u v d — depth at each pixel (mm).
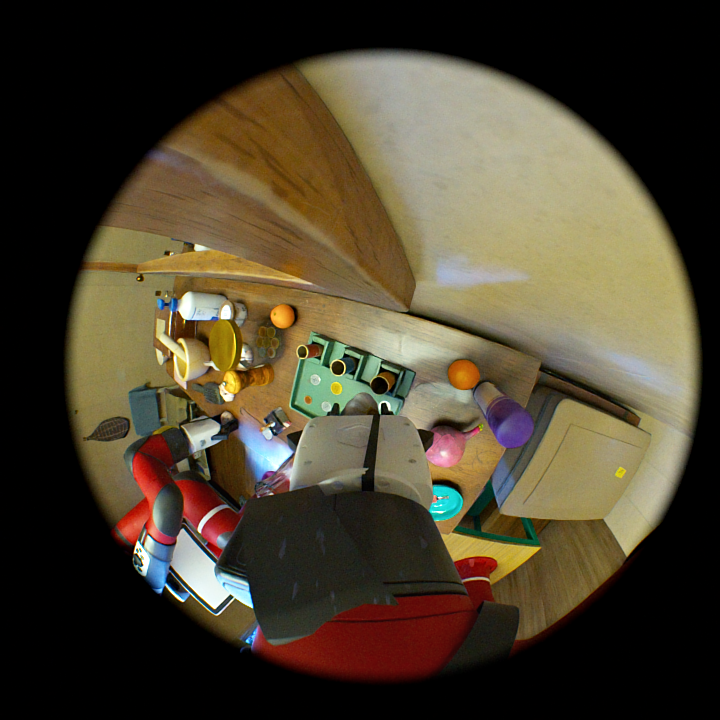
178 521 187
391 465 123
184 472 374
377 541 56
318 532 57
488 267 87
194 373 444
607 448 364
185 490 328
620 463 343
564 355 236
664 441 247
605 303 54
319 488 90
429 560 51
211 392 492
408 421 189
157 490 178
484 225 54
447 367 358
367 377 389
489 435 352
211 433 400
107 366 682
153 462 214
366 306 379
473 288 131
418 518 74
